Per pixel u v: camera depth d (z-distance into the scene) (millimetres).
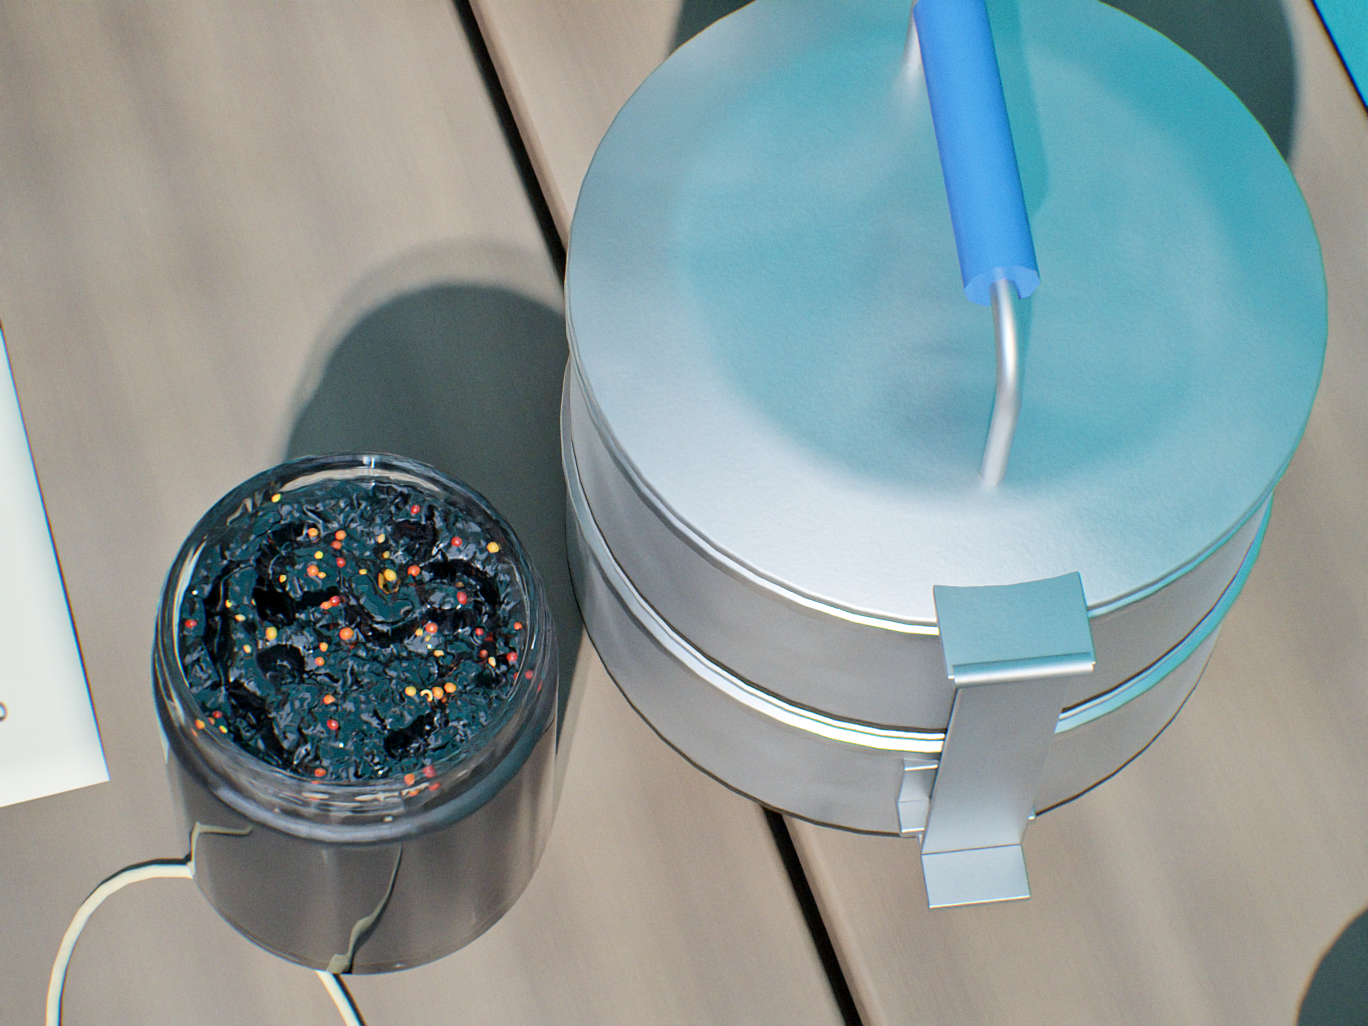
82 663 740
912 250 663
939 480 644
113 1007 709
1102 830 733
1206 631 696
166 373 768
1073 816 734
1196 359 657
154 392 766
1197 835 733
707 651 683
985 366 654
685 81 682
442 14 809
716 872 726
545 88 801
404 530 675
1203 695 746
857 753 691
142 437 762
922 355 654
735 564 648
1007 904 725
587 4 811
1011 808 687
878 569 641
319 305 777
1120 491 646
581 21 809
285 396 767
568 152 795
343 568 669
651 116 679
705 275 660
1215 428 653
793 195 667
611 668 730
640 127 678
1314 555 760
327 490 675
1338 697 747
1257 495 653
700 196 667
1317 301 669
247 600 665
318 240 783
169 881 721
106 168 789
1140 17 815
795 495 644
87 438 761
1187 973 720
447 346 773
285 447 762
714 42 687
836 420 648
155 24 805
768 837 730
